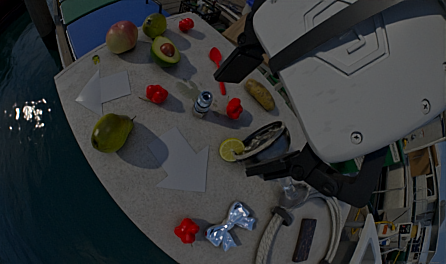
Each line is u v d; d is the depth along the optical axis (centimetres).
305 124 6.3
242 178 31.5
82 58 25.3
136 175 24.6
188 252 23.4
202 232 25.6
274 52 6.9
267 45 7.1
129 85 28.4
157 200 24.7
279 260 28.5
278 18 6.2
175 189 26.4
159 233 22.9
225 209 28.4
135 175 24.6
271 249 28.8
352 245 39.1
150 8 51.9
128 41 26.2
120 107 26.7
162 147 27.6
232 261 25.4
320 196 35.5
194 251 23.9
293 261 28.8
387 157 85.7
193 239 21.4
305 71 5.8
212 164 30.2
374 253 34.4
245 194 30.7
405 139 156.2
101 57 27.4
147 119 28.1
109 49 26.0
